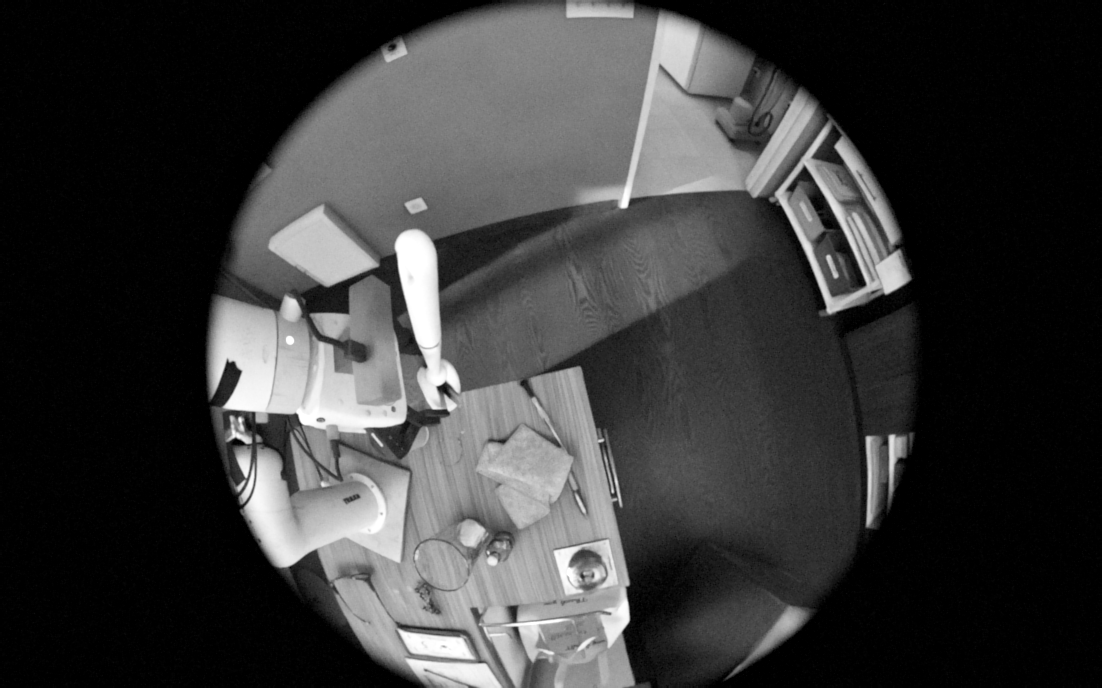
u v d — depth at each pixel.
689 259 1.610
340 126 0.700
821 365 1.476
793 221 1.515
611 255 1.620
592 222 1.663
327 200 1.005
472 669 0.440
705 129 1.830
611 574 0.498
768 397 1.455
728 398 1.461
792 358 1.490
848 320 1.525
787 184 1.439
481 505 0.533
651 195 1.696
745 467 1.390
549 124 1.024
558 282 1.596
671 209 1.675
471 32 0.548
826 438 1.393
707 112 1.879
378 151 0.897
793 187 1.586
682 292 1.573
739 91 1.805
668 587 1.280
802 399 1.444
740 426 1.432
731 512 1.347
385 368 0.195
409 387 1.508
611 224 1.658
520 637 0.659
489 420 0.563
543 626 0.545
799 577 1.224
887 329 1.032
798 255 1.614
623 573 0.501
